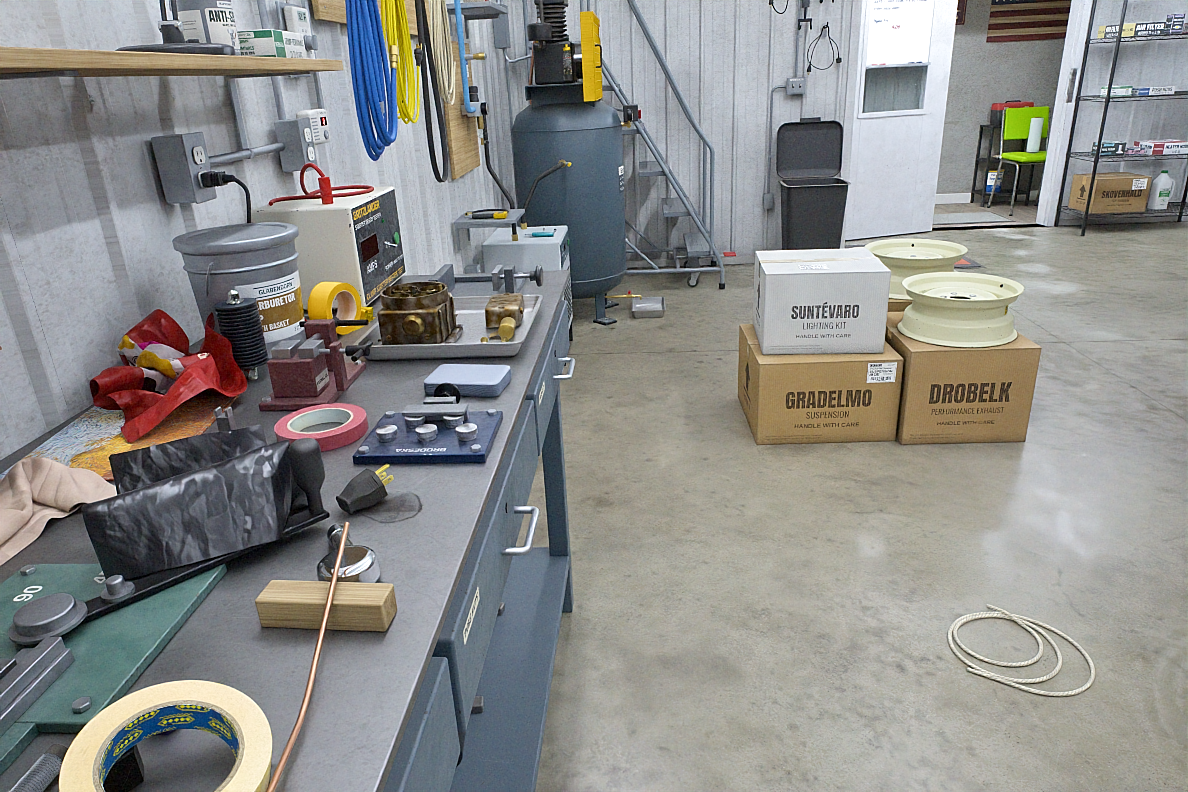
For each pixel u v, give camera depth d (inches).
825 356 116.16
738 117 215.85
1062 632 77.83
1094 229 250.01
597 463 116.61
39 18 44.30
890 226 253.73
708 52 210.28
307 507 33.81
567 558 81.37
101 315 48.69
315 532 31.87
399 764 23.47
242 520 29.77
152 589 27.64
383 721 22.21
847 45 207.41
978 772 63.15
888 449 116.16
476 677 32.19
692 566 91.25
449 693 27.93
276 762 21.04
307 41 73.75
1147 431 117.43
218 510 29.58
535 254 148.22
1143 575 85.57
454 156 133.91
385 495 33.75
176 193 54.13
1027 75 288.15
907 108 249.02
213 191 56.20
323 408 42.10
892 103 248.71
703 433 124.40
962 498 102.29
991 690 71.21
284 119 71.18
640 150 220.80
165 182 53.89
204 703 20.78
